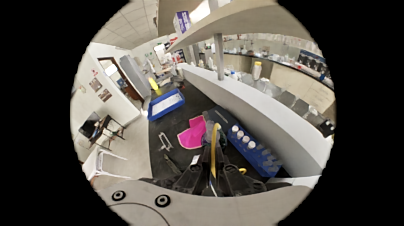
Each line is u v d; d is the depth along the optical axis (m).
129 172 0.941
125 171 0.950
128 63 1.745
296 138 0.130
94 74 0.733
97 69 0.738
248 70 2.160
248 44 1.693
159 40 3.312
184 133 0.404
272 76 1.226
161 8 0.221
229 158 0.280
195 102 0.571
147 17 0.977
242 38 1.621
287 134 0.151
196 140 0.364
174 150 0.347
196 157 0.296
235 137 0.270
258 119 0.242
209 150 0.082
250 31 0.184
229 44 2.249
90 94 0.838
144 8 0.613
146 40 2.690
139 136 1.524
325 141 0.076
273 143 0.212
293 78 0.853
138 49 3.010
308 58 0.528
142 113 2.166
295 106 0.352
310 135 0.115
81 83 0.560
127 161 1.102
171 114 0.533
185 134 0.398
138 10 0.581
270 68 1.563
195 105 0.547
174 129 0.436
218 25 0.117
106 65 2.309
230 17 0.071
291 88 0.967
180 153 0.332
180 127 0.438
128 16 0.580
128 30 1.064
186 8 0.302
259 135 0.270
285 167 0.177
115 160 1.119
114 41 1.080
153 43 3.218
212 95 0.503
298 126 0.147
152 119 0.511
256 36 1.276
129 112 1.774
